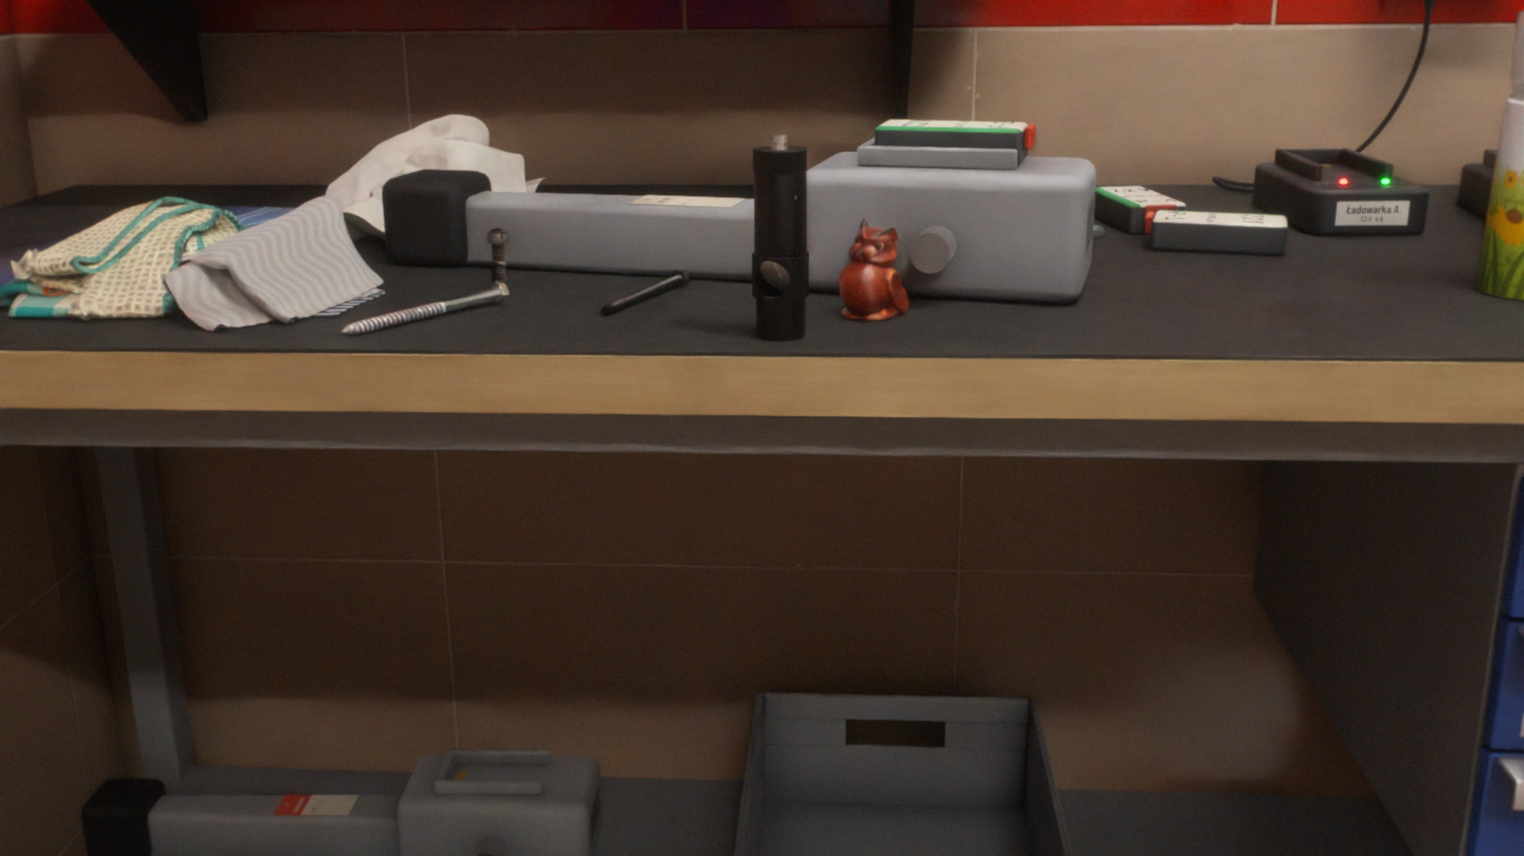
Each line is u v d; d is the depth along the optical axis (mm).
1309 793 1784
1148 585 1721
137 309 1032
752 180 1615
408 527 1762
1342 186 1285
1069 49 1554
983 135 1053
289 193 1575
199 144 1645
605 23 1577
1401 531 1175
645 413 950
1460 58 1530
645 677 1798
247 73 1618
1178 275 1140
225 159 1648
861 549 1732
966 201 1039
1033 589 1732
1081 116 1572
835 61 1573
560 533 1751
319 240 1084
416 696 1827
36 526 1677
